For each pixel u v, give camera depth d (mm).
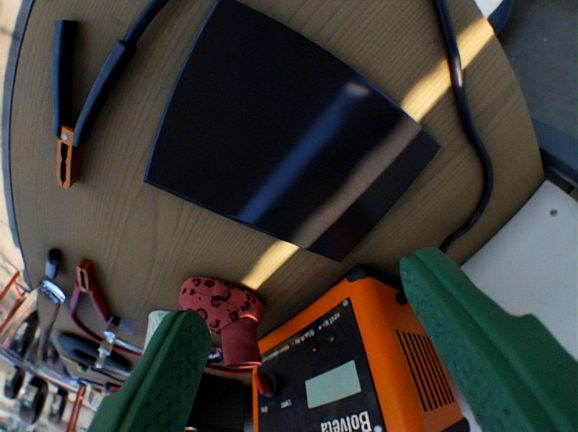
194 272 279
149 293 301
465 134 200
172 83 156
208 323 253
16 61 103
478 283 290
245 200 214
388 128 185
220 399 480
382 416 147
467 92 174
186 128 170
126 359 473
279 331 333
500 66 156
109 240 239
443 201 249
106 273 272
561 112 248
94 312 334
